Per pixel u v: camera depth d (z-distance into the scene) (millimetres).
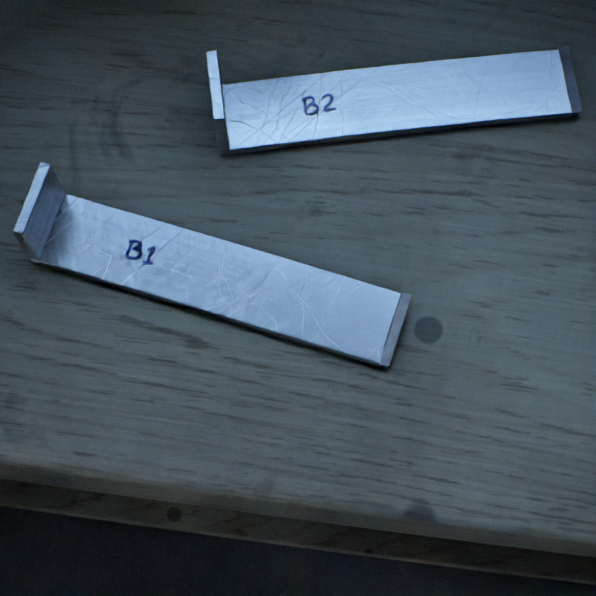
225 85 460
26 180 457
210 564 1332
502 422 442
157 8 470
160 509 1094
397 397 443
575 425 442
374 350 442
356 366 445
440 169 458
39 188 425
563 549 457
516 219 455
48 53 466
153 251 447
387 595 1327
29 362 444
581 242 454
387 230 454
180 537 1337
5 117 462
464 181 458
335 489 437
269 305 445
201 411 442
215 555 1333
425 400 443
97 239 449
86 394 442
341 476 438
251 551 1334
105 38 468
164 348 446
